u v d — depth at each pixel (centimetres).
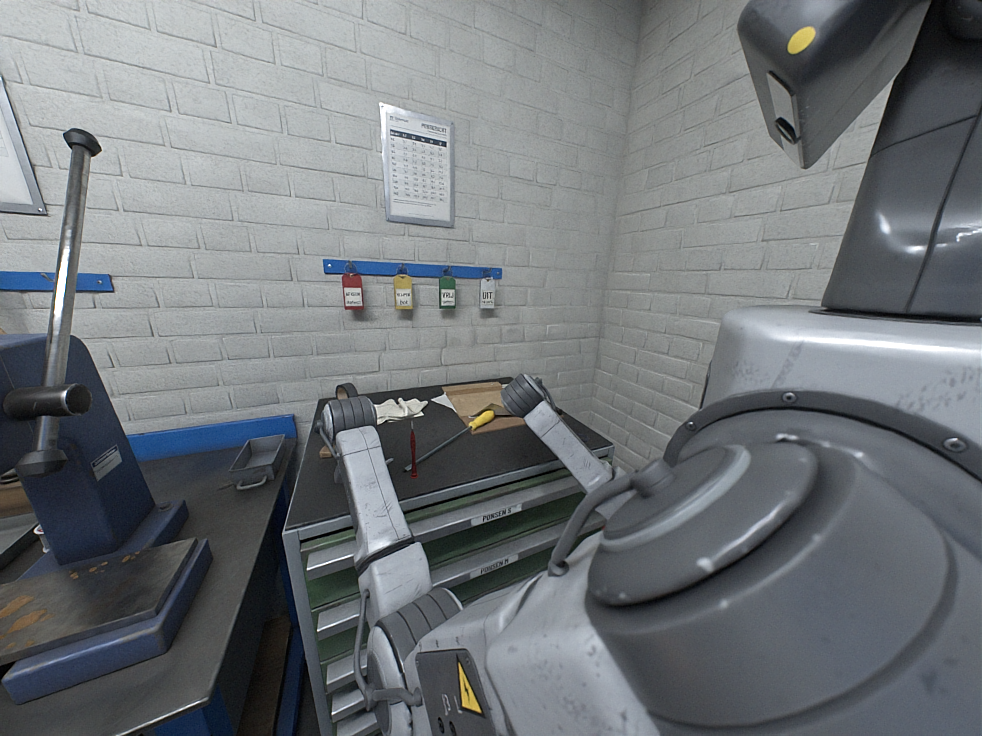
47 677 36.5
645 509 10.1
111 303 74.1
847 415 13.0
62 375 38.8
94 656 38.0
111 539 50.1
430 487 58.6
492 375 125.0
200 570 50.9
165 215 74.3
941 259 16.8
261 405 93.3
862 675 5.5
